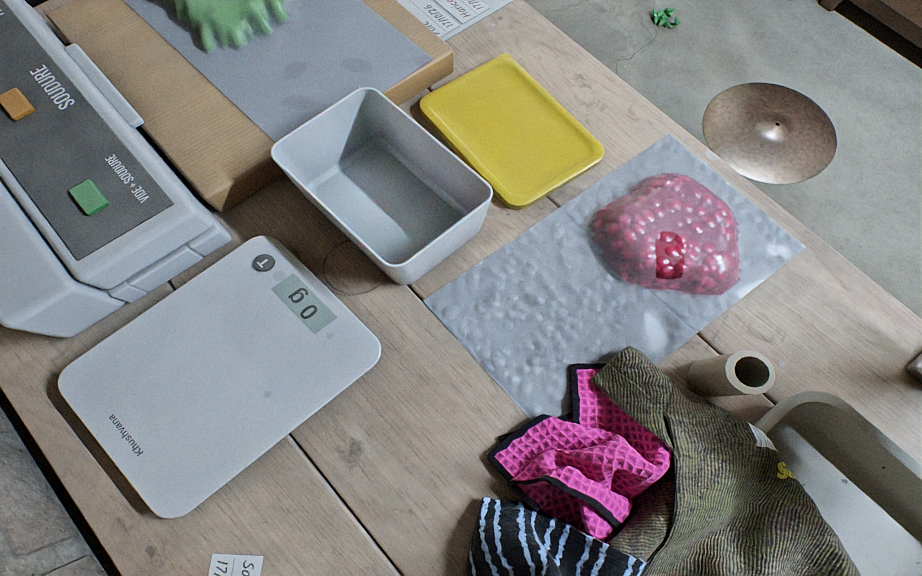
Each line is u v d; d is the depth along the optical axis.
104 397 0.376
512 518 0.348
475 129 0.460
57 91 0.395
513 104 0.469
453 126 0.461
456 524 0.366
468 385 0.397
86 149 0.379
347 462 0.379
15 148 0.379
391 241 0.433
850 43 1.546
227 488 0.374
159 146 0.428
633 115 0.476
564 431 0.370
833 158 1.420
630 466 0.333
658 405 0.357
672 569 0.347
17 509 0.347
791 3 1.594
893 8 1.432
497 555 0.329
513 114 0.466
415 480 0.376
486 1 0.517
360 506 0.370
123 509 0.369
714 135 1.433
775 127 1.408
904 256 1.329
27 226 0.365
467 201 0.422
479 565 0.335
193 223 0.377
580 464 0.351
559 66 0.493
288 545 0.362
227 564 0.357
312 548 0.361
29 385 0.396
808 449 0.379
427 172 0.442
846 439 0.369
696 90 1.491
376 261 0.388
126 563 0.358
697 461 0.338
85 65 0.422
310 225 0.440
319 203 0.366
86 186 0.365
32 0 0.539
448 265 0.429
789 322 0.414
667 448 0.343
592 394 0.388
